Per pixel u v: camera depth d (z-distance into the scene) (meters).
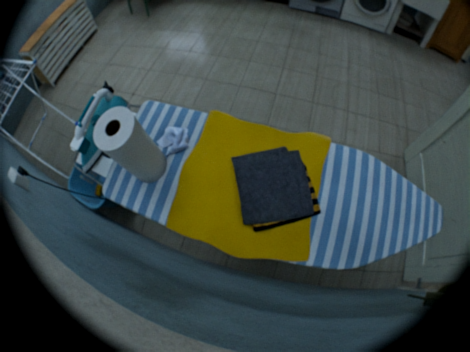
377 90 1.912
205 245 1.333
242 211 0.552
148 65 2.083
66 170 1.552
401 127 1.723
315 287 1.097
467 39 1.808
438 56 2.245
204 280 0.684
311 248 0.535
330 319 0.437
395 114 1.787
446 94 1.924
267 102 1.843
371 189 0.604
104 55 2.217
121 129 0.445
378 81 1.966
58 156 1.614
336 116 1.777
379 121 1.755
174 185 0.622
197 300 0.426
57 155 1.618
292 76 1.974
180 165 0.651
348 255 0.517
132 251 0.691
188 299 0.411
